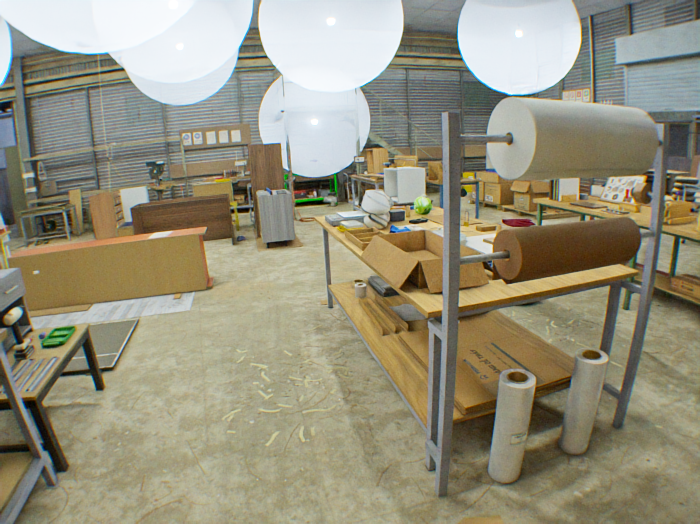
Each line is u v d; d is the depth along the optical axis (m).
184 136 9.280
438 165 6.125
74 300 3.880
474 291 1.586
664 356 2.355
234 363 2.733
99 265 3.884
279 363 2.710
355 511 1.508
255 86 9.507
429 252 2.153
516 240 1.276
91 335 3.129
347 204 9.881
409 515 1.469
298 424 2.078
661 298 3.270
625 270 1.702
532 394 1.463
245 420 2.120
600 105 1.241
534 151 1.131
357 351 2.829
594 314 3.105
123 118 8.860
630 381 1.708
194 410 2.209
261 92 9.575
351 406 2.214
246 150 9.861
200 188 7.072
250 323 3.377
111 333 3.165
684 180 8.556
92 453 1.806
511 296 1.509
